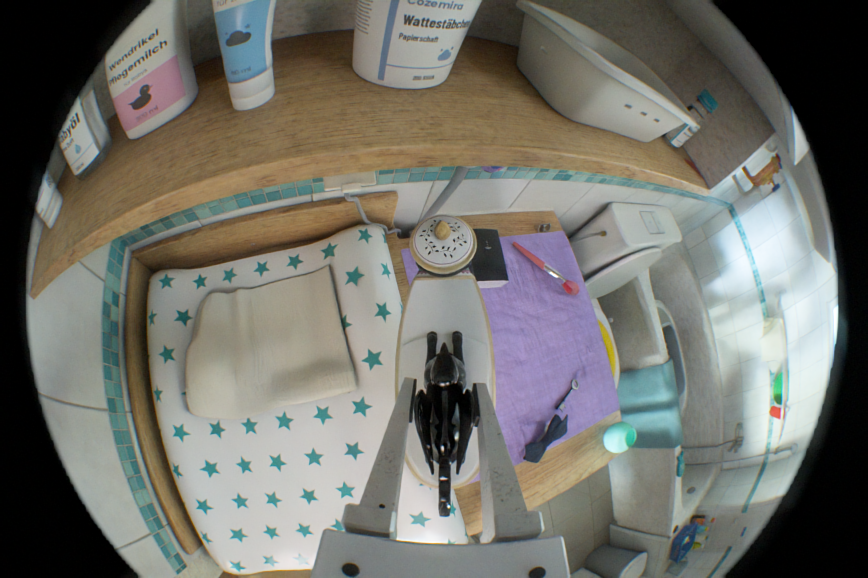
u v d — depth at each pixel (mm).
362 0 99
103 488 89
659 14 128
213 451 331
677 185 239
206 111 123
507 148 158
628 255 761
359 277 444
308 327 438
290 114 133
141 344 324
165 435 282
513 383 518
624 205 711
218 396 349
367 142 136
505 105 174
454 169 465
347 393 397
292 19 147
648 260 830
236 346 385
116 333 265
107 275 251
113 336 255
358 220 503
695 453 1190
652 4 116
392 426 150
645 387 1126
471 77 179
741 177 629
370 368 411
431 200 538
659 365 1040
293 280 459
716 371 1155
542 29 145
